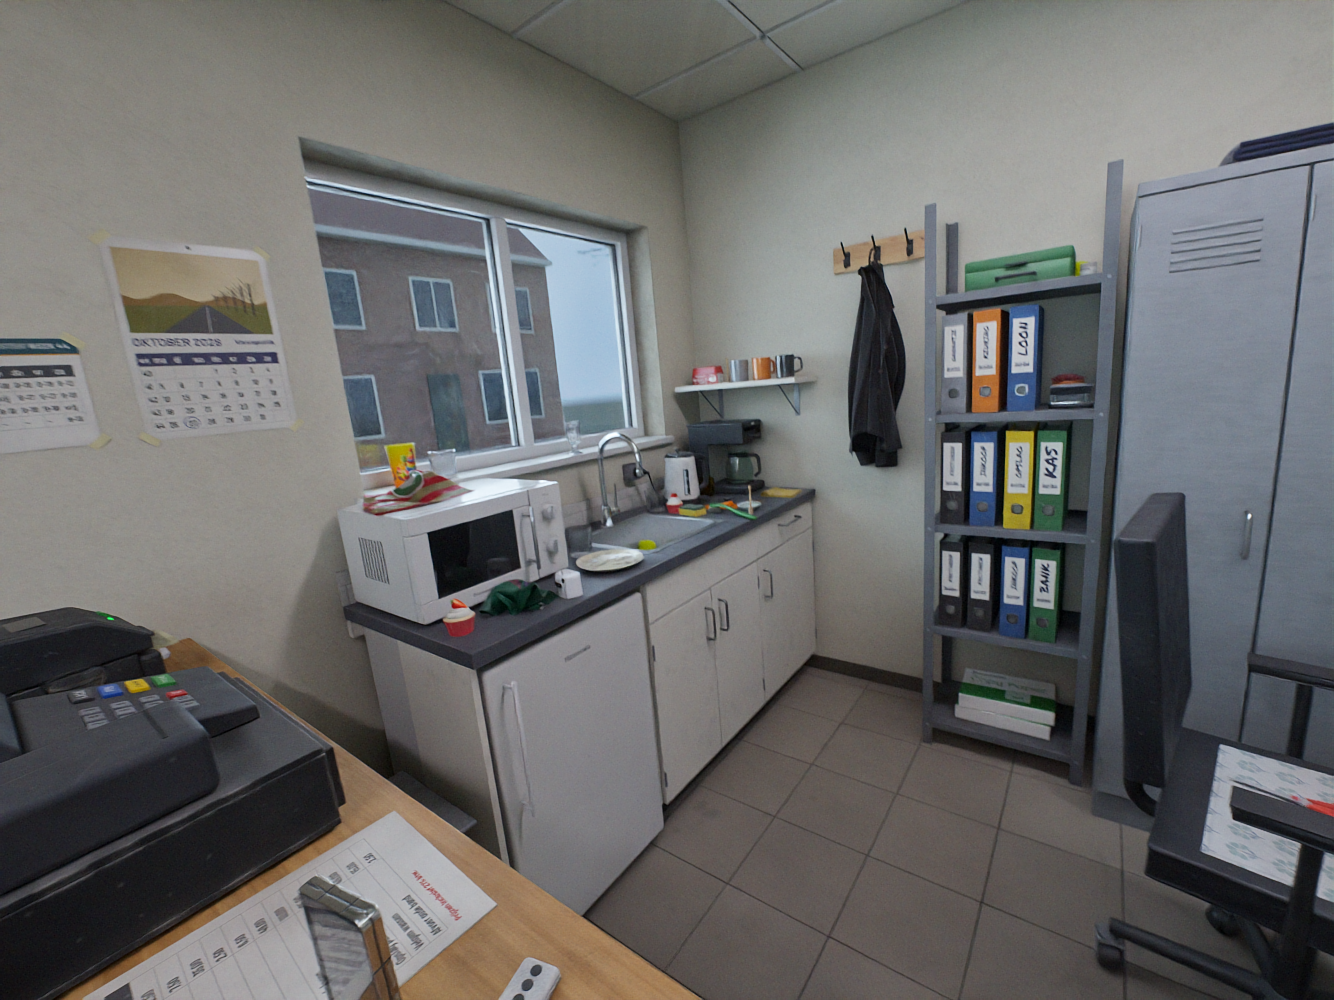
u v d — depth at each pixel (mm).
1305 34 1464
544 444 2242
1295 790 1093
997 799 1837
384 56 1550
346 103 1480
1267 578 1371
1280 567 1353
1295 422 1287
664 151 2541
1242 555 1367
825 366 2441
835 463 2505
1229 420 1355
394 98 1579
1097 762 1696
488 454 2039
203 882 535
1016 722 2000
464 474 1875
